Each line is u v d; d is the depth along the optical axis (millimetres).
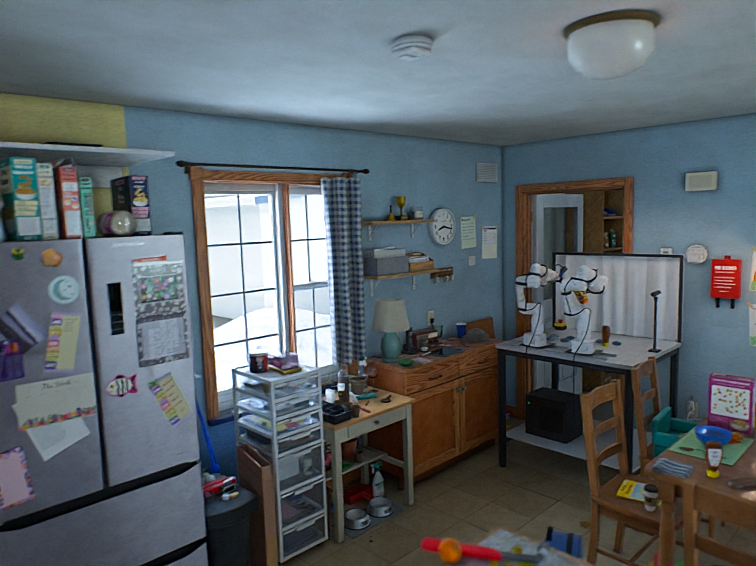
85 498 2233
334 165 3801
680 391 4222
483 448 4582
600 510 2833
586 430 2831
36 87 2429
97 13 1610
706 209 3977
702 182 3934
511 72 2441
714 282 3949
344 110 3172
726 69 2514
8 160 2055
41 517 2129
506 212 5129
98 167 2775
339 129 3812
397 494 3882
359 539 3353
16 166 2053
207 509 2630
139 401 2310
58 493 2122
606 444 4016
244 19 1697
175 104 2866
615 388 3047
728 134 3836
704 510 1875
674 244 4149
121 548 2294
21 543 2048
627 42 1751
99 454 2215
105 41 1856
